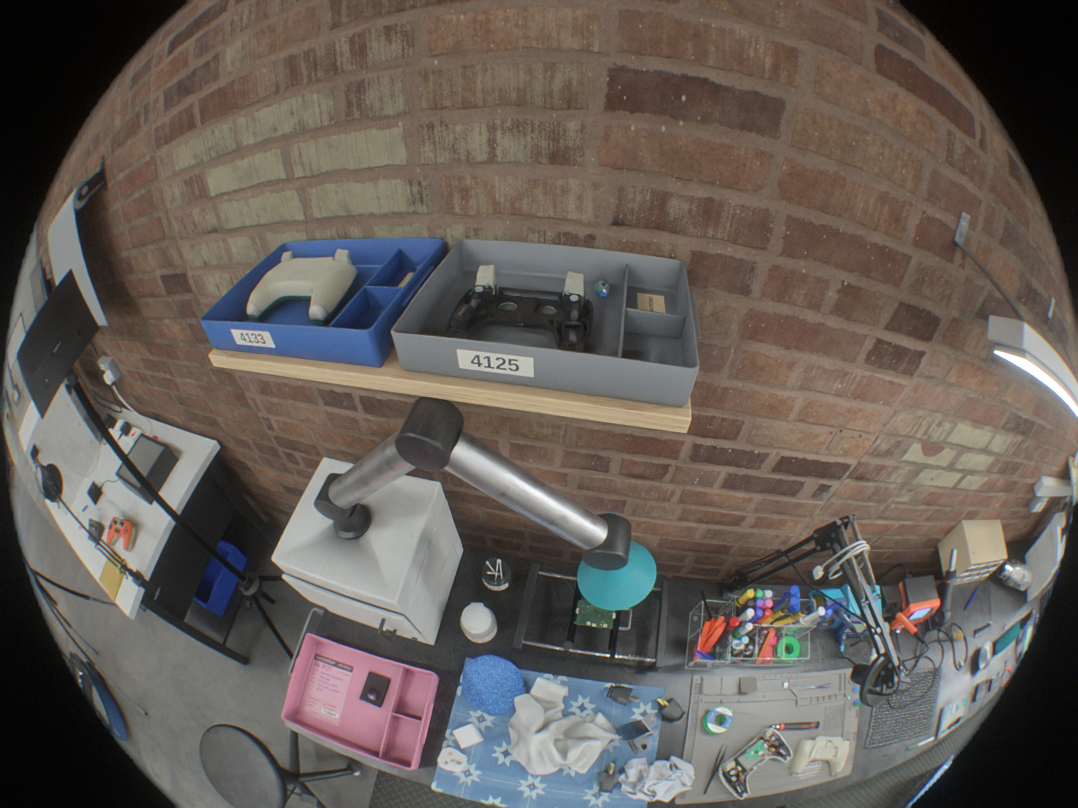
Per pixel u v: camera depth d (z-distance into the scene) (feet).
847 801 2.621
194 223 1.985
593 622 2.617
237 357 1.600
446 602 2.904
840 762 1.739
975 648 1.995
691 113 1.314
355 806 3.170
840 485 2.619
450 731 2.277
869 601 1.494
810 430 2.318
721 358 2.110
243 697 3.928
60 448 2.780
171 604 3.202
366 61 1.302
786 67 1.056
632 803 1.901
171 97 1.275
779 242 1.608
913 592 2.402
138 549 2.831
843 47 0.879
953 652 2.105
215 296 2.427
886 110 1.000
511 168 1.631
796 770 1.821
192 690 3.738
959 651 2.078
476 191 1.725
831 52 0.925
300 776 3.032
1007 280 1.187
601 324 1.667
